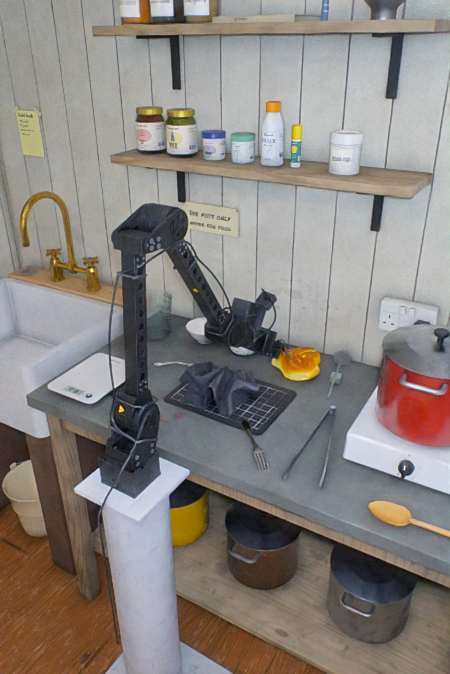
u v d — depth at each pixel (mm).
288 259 1671
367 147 1423
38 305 2141
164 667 1451
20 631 1852
